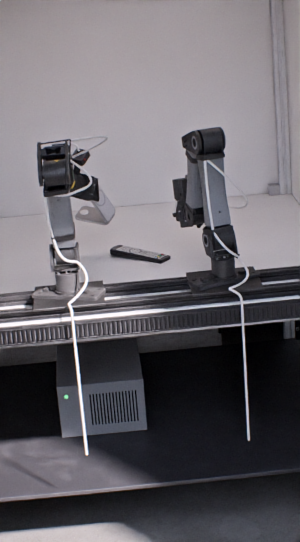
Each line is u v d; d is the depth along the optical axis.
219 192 3.156
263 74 4.038
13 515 3.675
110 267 3.507
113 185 4.123
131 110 4.045
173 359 4.195
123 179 4.119
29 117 4.028
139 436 3.635
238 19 3.973
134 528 3.549
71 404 3.630
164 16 3.952
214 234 3.140
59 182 2.980
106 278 3.413
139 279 3.382
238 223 3.841
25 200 4.118
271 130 4.102
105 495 3.758
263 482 3.759
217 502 3.661
